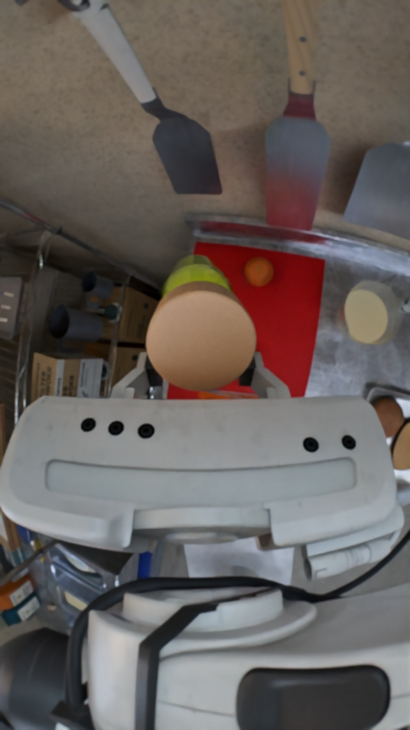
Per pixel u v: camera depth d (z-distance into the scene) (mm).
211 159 252
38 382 748
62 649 65
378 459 96
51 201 484
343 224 410
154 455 102
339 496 86
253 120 219
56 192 441
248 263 515
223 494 92
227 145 278
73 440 105
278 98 174
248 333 131
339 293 508
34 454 96
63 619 826
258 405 122
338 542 82
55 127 231
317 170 229
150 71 151
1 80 107
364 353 497
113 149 303
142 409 119
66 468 96
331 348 516
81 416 115
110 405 120
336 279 509
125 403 122
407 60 59
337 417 116
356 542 80
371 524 77
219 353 135
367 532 83
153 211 531
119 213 555
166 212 530
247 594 64
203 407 121
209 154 245
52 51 94
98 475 96
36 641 62
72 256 1010
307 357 529
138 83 123
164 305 122
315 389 526
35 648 56
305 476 97
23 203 480
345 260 502
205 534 80
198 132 212
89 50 107
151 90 134
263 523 78
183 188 317
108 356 1069
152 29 92
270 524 81
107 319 1068
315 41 62
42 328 1110
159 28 91
